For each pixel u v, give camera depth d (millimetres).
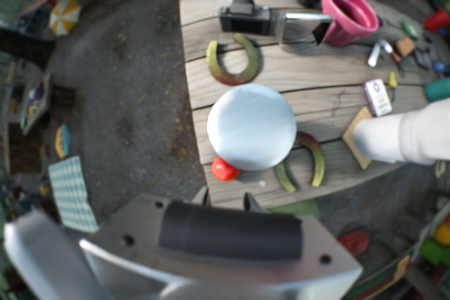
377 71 293
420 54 239
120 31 1207
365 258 1030
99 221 1339
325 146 325
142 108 1200
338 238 1040
